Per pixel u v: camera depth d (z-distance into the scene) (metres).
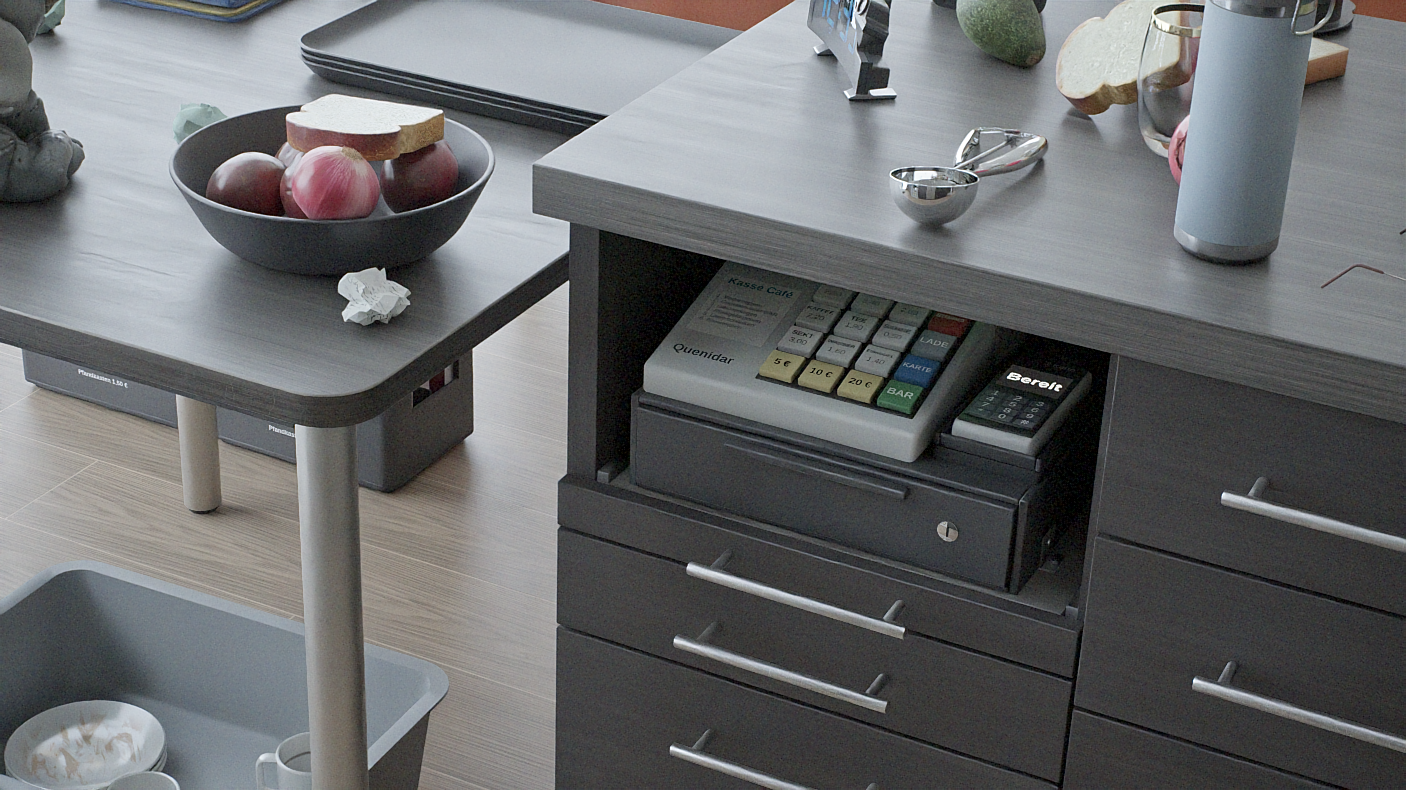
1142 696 1.926
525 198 2.232
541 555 3.105
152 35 2.595
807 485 2.020
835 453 2.001
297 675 2.671
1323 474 1.775
